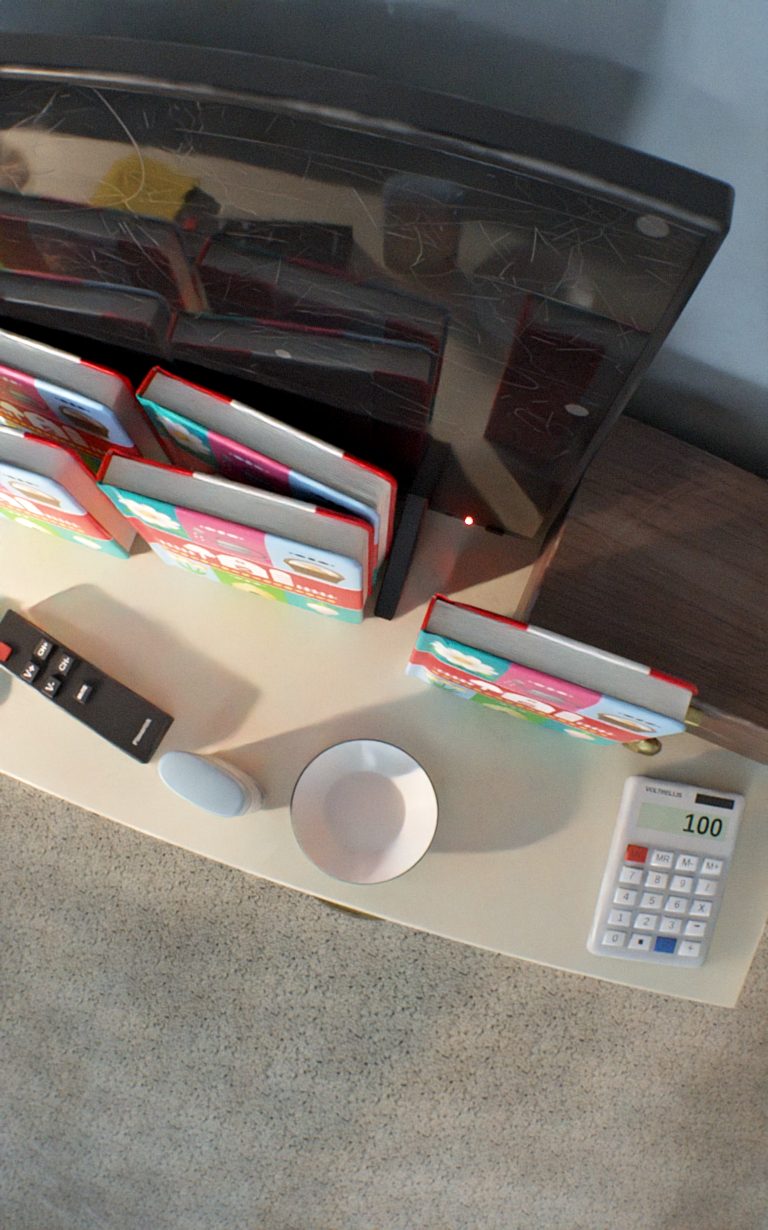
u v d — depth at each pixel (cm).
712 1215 131.6
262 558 57.5
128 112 31.0
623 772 69.4
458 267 35.6
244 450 53.8
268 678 71.4
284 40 45.5
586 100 43.2
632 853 66.2
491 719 70.5
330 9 42.0
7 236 44.4
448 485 61.6
